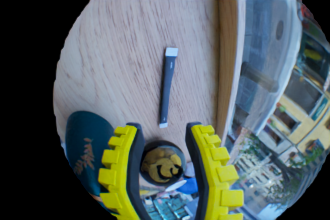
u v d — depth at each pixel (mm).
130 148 58
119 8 57
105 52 72
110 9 52
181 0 81
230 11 93
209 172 53
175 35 101
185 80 142
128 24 71
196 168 63
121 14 61
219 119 237
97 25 53
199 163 59
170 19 88
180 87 144
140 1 63
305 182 869
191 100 169
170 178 145
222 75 162
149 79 113
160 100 137
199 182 54
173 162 153
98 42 63
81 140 56
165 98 132
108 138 90
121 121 119
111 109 103
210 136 76
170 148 159
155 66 109
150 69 108
